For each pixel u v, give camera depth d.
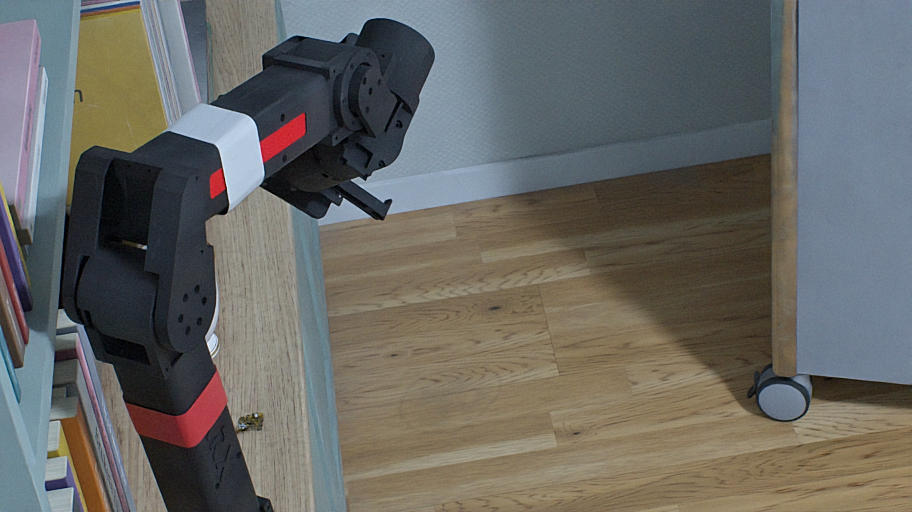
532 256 2.954
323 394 2.467
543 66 2.959
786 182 2.362
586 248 2.955
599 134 3.046
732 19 2.948
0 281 1.229
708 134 3.055
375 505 2.576
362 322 2.876
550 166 3.057
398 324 2.863
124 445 1.732
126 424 1.754
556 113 3.013
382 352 2.818
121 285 1.238
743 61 2.995
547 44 2.936
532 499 2.553
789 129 2.314
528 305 2.864
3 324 1.237
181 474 1.347
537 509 2.537
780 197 2.379
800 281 2.457
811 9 2.213
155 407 1.302
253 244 1.944
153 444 1.337
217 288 1.784
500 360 2.775
